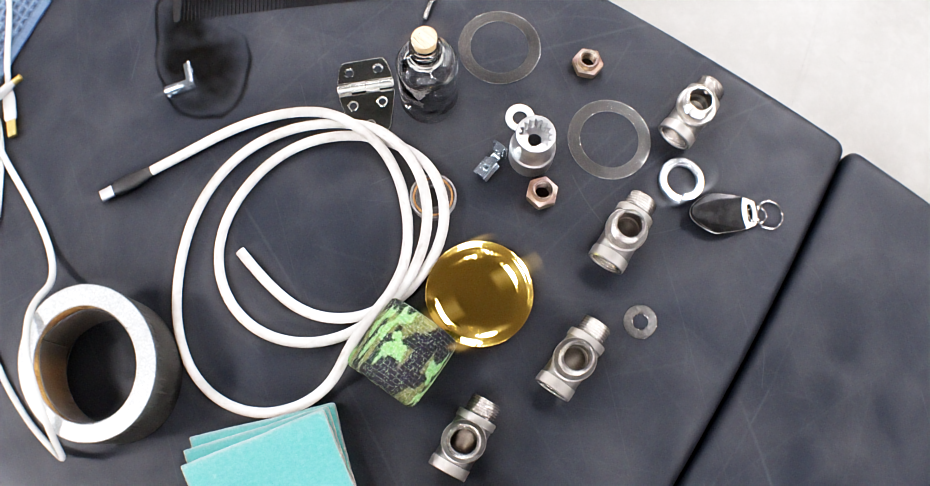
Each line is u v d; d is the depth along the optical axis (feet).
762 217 1.982
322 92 2.042
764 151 2.016
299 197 1.989
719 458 1.866
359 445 1.874
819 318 1.932
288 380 1.902
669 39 2.077
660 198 1.990
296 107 2.012
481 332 1.896
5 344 1.913
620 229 1.956
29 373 1.652
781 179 2.002
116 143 2.018
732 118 2.033
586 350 1.799
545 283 1.949
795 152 2.016
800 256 1.985
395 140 1.968
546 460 1.868
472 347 1.912
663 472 1.861
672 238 1.971
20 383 1.711
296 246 1.965
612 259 1.875
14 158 2.012
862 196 1.994
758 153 2.015
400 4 2.091
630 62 2.061
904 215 1.985
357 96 2.035
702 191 1.994
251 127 2.015
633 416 1.887
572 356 1.898
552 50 2.066
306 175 2.000
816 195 1.996
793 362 1.910
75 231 1.972
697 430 1.882
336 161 2.007
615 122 2.028
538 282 1.949
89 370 1.902
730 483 1.854
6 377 1.887
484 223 1.977
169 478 1.853
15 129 2.005
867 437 1.871
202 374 1.904
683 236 1.972
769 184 1.999
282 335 1.904
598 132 2.023
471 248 1.931
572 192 1.992
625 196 1.991
